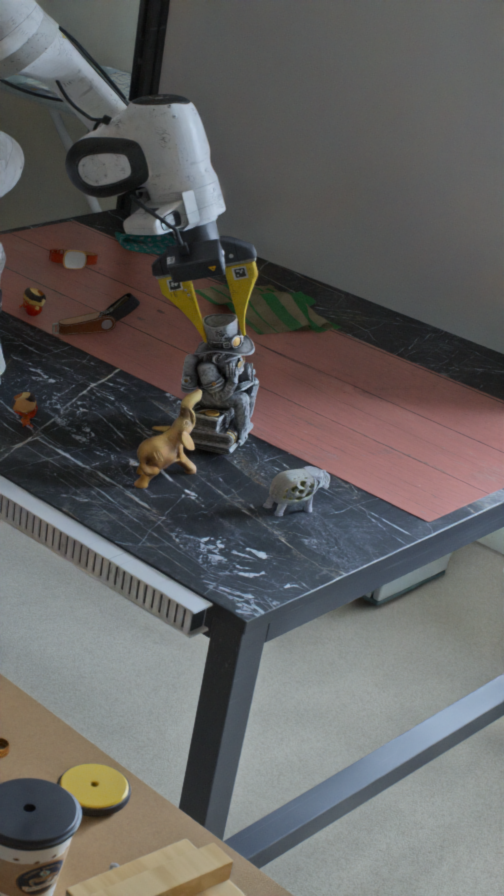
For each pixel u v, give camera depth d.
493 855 2.310
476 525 1.953
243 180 2.720
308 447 2.041
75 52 1.893
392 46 2.395
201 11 2.668
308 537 1.817
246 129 2.677
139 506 1.850
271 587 1.705
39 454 1.954
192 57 2.718
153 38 2.731
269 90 2.610
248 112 2.661
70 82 1.916
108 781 1.353
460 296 2.448
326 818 2.081
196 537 1.793
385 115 2.446
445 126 2.368
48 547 1.817
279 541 1.802
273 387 2.215
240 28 2.614
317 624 2.860
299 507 1.885
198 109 2.747
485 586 3.044
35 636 2.740
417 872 2.260
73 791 1.336
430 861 2.285
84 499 1.854
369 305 2.570
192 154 1.811
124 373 2.216
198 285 2.582
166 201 1.836
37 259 2.630
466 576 3.074
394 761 2.178
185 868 1.173
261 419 2.110
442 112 2.364
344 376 2.276
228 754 1.782
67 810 1.185
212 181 1.839
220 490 1.907
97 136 1.836
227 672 1.704
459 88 2.328
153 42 2.736
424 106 2.385
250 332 2.405
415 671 2.745
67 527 1.793
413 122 2.410
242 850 1.979
